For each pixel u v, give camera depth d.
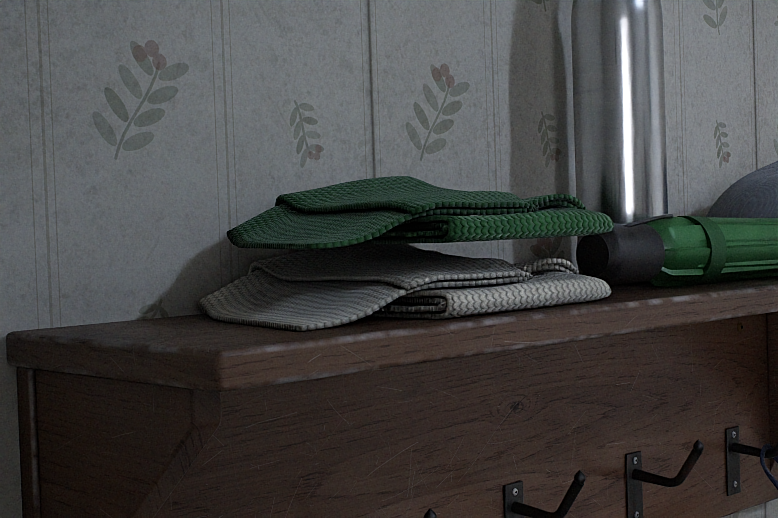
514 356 1.019
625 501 1.120
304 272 0.810
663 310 0.830
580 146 1.011
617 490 1.112
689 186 1.220
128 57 0.796
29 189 0.750
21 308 0.746
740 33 1.283
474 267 0.782
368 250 0.865
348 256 0.849
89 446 0.691
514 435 1.019
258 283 0.813
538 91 1.067
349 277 0.760
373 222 0.733
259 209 0.866
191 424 0.621
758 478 1.272
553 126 1.081
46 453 0.726
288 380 0.617
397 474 0.930
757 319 1.271
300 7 0.891
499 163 1.034
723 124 1.261
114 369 0.652
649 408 1.145
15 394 0.743
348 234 0.722
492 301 0.739
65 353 0.687
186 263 0.825
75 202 0.770
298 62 0.890
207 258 0.837
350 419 0.899
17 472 0.744
